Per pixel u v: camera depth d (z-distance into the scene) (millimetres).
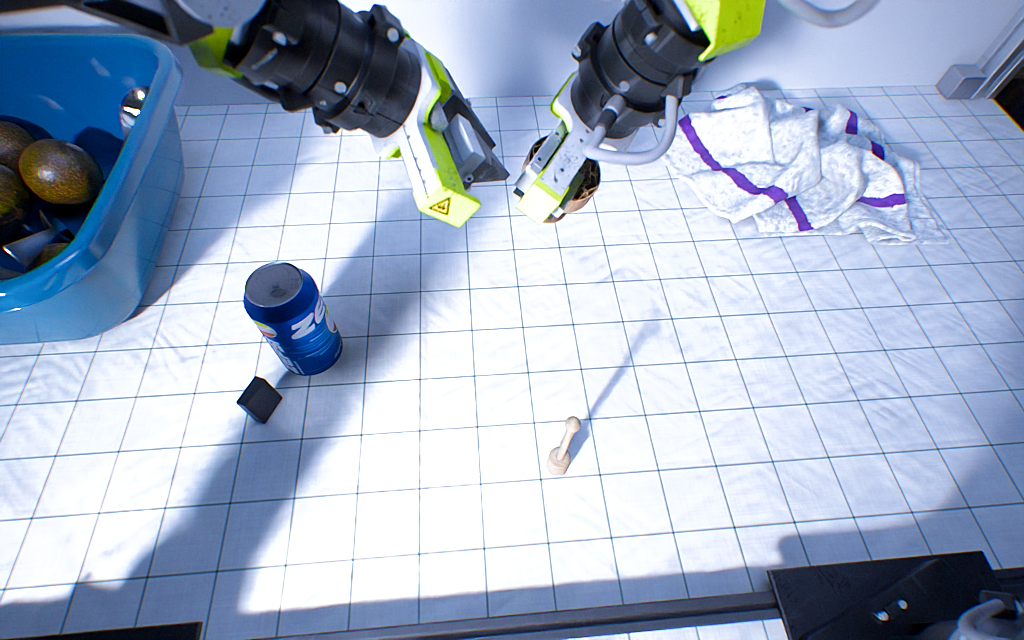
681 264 624
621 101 319
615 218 661
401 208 660
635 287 603
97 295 475
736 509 473
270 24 244
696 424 515
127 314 537
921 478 492
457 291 594
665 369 547
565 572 441
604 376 541
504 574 439
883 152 693
